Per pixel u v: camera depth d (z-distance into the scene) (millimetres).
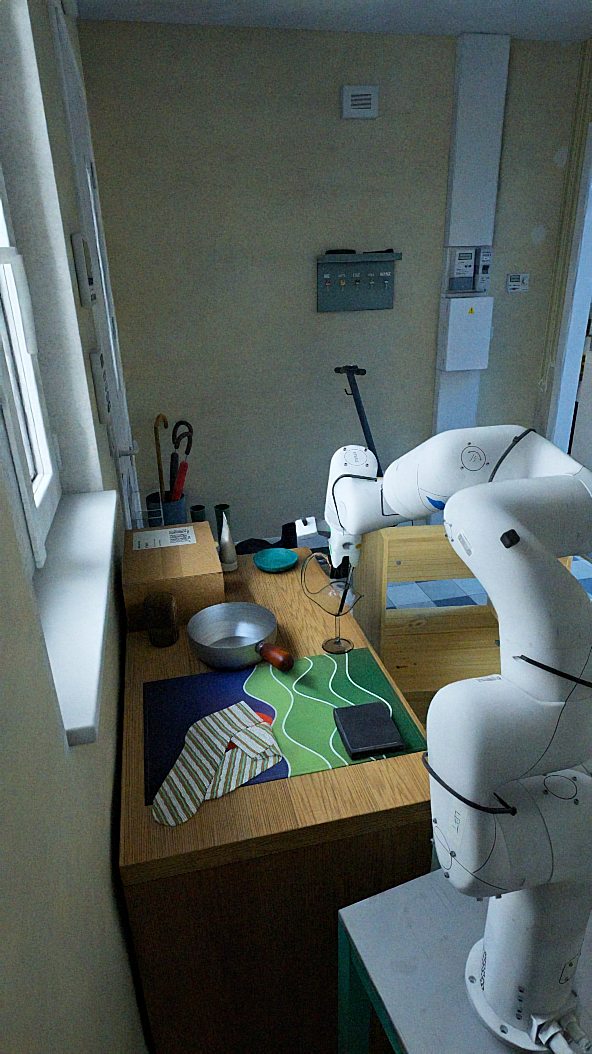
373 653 1236
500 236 3278
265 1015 998
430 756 582
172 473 3265
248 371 3249
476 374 3478
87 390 1266
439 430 3559
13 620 485
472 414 3567
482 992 694
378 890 943
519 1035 655
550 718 535
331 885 914
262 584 1525
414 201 3113
